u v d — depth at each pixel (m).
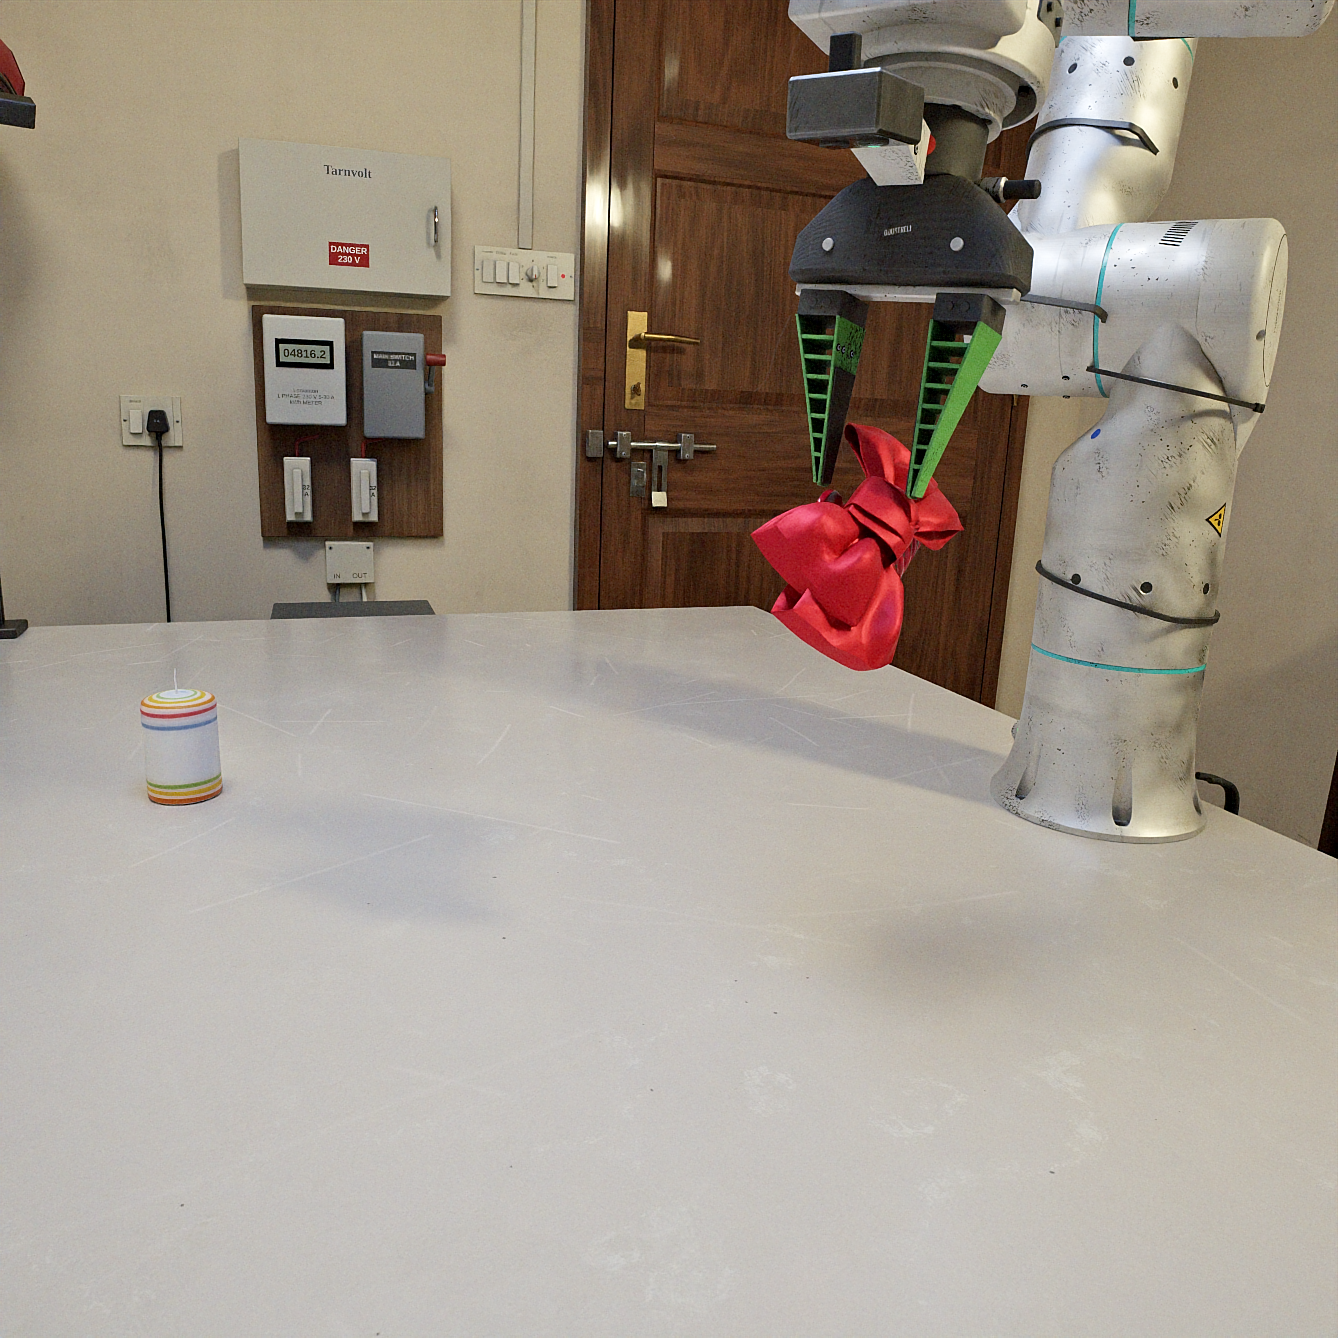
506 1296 0.320
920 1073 0.443
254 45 1.722
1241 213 1.975
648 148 1.943
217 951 0.518
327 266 1.777
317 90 1.771
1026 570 2.503
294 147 1.716
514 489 2.052
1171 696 0.702
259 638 1.224
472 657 1.172
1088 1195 0.372
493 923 0.562
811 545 0.450
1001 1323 0.315
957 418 0.472
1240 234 0.630
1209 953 0.556
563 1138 0.394
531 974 0.512
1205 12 0.485
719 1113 0.413
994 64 0.431
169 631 1.242
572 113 1.919
